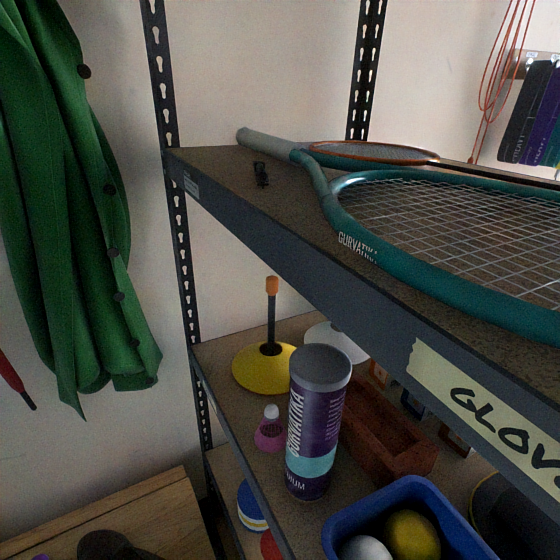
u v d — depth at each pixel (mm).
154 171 688
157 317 841
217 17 620
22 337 714
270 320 732
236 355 827
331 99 793
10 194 463
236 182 422
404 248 261
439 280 184
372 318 214
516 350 161
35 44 444
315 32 710
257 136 580
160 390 948
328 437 469
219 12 618
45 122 456
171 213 670
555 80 1052
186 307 813
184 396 999
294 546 493
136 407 936
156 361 749
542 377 146
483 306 169
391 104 875
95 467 964
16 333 705
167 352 901
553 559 442
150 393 936
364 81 761
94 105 595
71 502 981
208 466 1037
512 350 161
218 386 751
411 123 933
